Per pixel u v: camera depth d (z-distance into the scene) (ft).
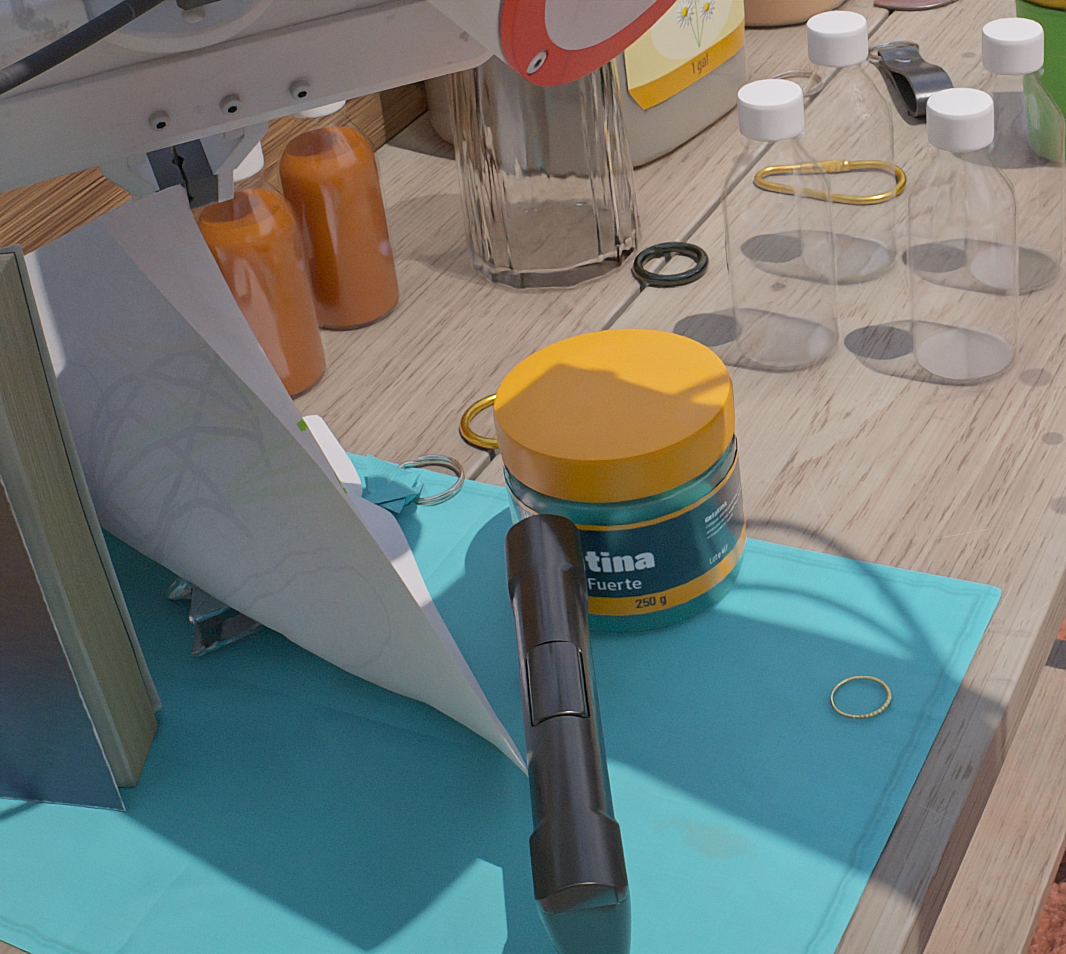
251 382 1.594
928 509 2.246
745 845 1.768
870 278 2.735
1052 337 2.582
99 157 1.621
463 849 1.761
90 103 1.559
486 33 1.104
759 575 2.136
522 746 1.889
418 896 1.705
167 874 1.716
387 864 1.741
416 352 2.575
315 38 1.658
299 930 1.662
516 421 1.979
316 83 1.709
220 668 1.988
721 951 1.652
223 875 1.720
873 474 2.311
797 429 2.399
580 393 2.025
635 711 1.937
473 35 1.131
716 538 2.037
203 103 1.643
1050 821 4.113
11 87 1.281
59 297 1.885
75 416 1.889
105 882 1.701
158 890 1.697
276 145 2.865
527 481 1.968
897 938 1.667
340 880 1.720
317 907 1.688
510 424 1.974
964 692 1.962
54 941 1.629
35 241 2.364
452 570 2.147
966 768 1.862
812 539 2.198
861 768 1.861
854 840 1.773
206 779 1.836
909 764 1.865
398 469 2.284
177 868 1.724
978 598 2.094
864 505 2.255
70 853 1.733
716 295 2.701
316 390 2.492
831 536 2.203
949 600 2.092
